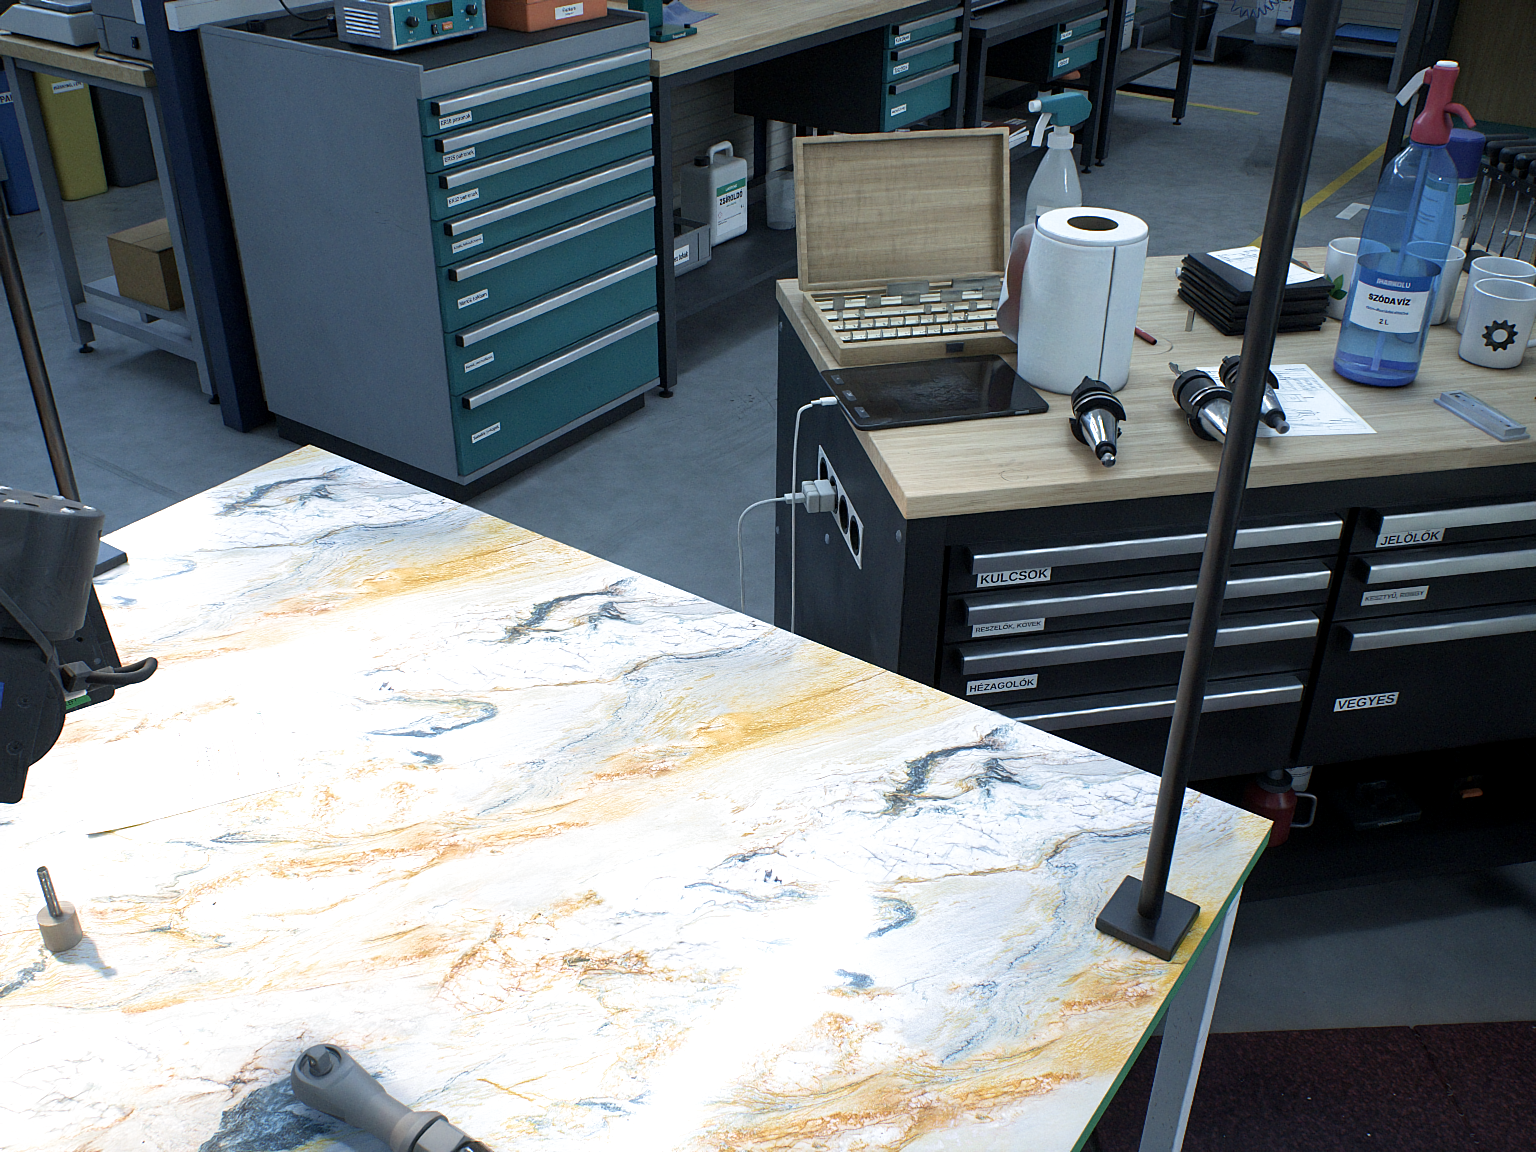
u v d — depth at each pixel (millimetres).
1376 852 2191
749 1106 967
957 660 1754
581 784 1251
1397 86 7155
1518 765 2376
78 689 723
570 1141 943
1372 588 1838
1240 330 2012
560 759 1280
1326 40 778
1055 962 1080
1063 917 1120
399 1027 1022
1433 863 2171
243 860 1166
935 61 4672
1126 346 1819
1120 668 1823
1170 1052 1337
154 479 3557
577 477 3585
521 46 3131
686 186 4412
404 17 3012
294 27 3286
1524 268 1991
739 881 1151
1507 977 2206
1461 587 1867
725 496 3507
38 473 3579
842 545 1939
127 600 1497
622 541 3316
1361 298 1823
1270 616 1823
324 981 1058
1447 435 1743
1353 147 6292
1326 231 5294
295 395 3626
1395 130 5604
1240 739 1925
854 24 4207
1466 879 2388
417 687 1371
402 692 1364
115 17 3513
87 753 1281
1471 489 1775
